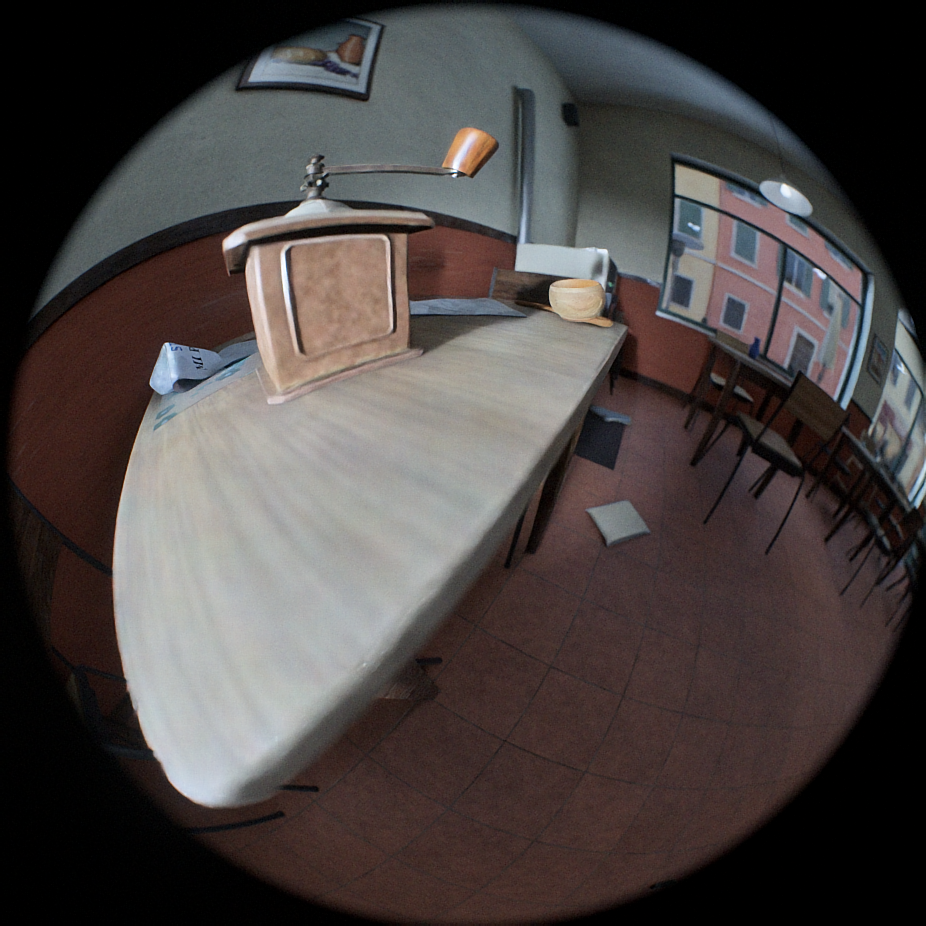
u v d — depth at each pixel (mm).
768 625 502
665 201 1145
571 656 615
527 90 386
